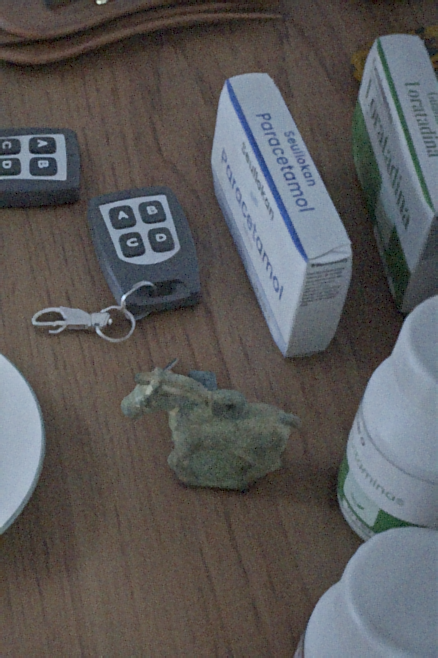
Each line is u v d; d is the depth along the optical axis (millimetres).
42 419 476
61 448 497
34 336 530
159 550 469
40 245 560
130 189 562
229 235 560
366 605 348
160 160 589
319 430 498
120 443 497
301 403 506
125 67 627
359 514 457
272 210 495
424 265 505
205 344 525
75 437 499
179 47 635
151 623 452
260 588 459
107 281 542
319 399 507
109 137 599
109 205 557
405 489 427
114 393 511
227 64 627
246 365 518
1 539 474
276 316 514
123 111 609
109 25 637
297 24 643
